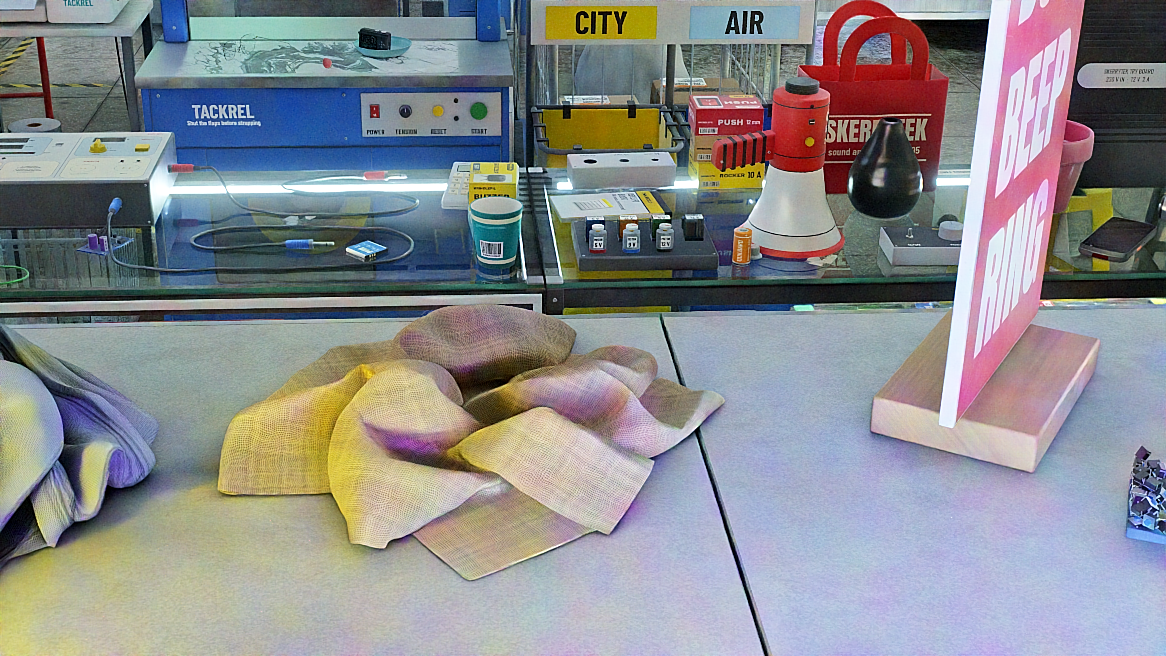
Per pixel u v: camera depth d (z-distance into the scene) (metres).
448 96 3.817
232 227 2.352
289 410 0.819
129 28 4.064
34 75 6.553
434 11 7.417
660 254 2.233
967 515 0.777
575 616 0.692
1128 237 2.350
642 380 0.861
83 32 4.052
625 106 4.331
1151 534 0.755
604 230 2.231
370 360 0.920
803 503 0.784
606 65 5.248
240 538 0.745
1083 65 2.511
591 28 4.223
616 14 4.214
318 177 2.561
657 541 0.749
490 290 2.187
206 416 0.856
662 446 0.815
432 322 0.902
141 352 0.927
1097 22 2.483
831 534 0.758
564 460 0.768
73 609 0.690
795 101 2.240
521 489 0.765
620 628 0.685
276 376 0.902
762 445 0.838
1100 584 0.723
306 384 0.873
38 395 0.754
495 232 2.201
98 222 2.336
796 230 2.298
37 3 4.082
